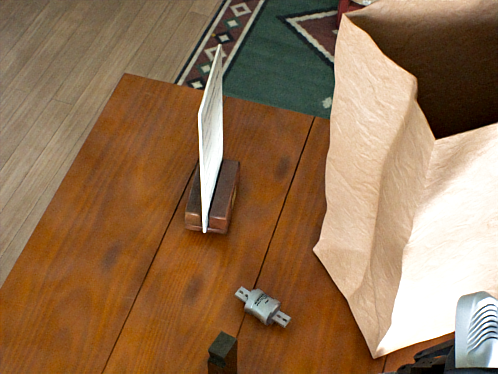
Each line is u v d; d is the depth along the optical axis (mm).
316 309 941
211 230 998
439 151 636
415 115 663
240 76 2221
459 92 872
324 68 2247
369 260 894
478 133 638
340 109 790
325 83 2212
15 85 2190
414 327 862
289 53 2281
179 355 902
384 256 811
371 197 823
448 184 680
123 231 1002
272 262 979
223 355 706
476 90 881
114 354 901
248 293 933
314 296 952
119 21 2355
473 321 525
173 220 1013
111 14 2373
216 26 2343
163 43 2302
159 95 1143
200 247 990
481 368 504
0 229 1904
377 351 890
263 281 963
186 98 1141
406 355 908
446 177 668
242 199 1036
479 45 828
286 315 917
